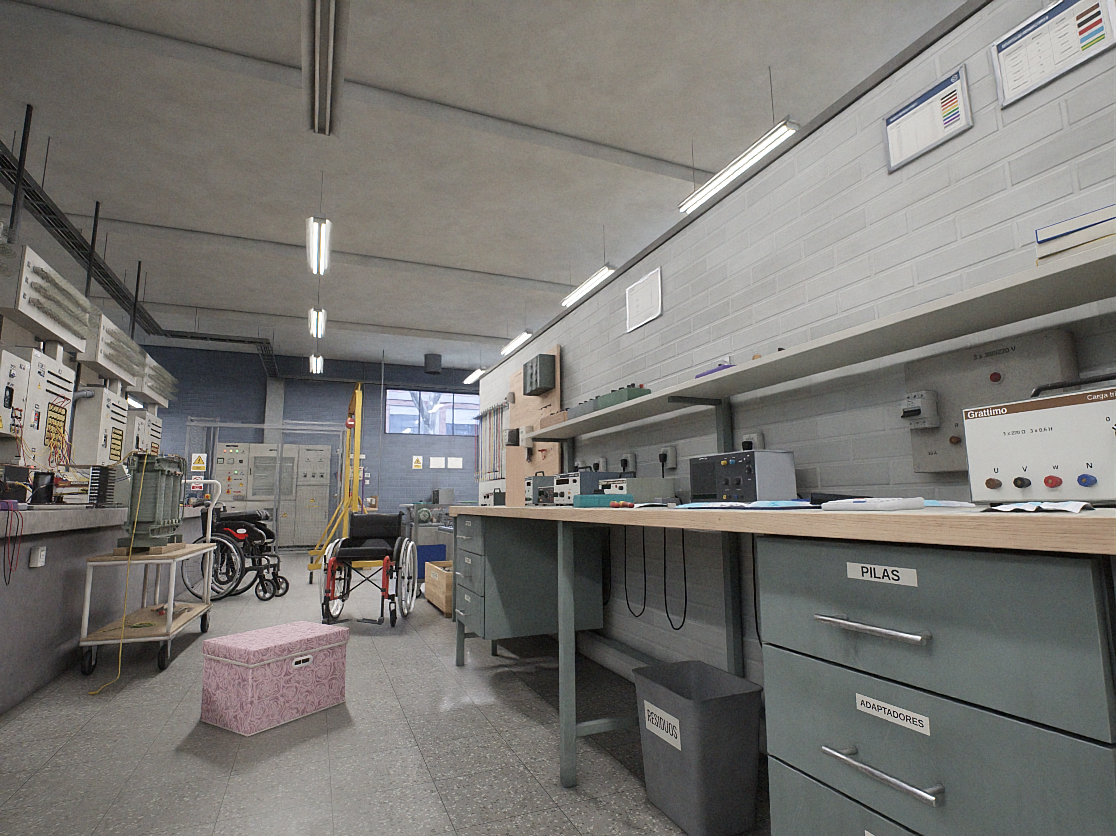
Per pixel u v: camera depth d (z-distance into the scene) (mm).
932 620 733
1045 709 613
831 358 1576
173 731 2213
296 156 4901
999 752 652
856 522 805
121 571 3856
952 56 1465
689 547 2415
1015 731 638
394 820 1585
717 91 4177
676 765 1543
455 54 3802
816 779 895
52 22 3367
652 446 2717
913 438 1446
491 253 6890
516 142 4529
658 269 2721
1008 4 1343
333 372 11814
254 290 7972
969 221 1412
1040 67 1271
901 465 1553
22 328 4362
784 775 946
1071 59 1216
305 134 4608
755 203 2134
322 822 1575
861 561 833
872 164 1676
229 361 11093
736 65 3924
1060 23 1237
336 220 6030
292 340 10442
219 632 3944
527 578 2779
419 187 5420
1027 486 922
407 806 1659
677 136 4698
